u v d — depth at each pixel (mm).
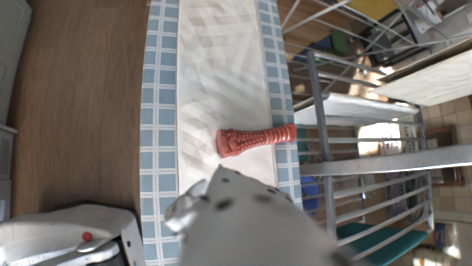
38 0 1098
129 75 1277
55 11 1138
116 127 1193
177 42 474
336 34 1663
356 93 2063
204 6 517
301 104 712
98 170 1109
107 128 1172
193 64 473
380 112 772
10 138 893
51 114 1052
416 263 1980
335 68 2010
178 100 443
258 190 165
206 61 488
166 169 413
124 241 847
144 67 437
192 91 459
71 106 1108
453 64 351
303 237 56
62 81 1106
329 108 684
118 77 1248
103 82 1207
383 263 544
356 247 714
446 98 600
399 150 1789
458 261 1655
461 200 1585
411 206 1796
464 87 482
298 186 518
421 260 1935
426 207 1918
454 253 1809
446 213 1720
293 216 72
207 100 470
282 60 579
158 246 377
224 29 524
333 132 1821
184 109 445
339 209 1690
